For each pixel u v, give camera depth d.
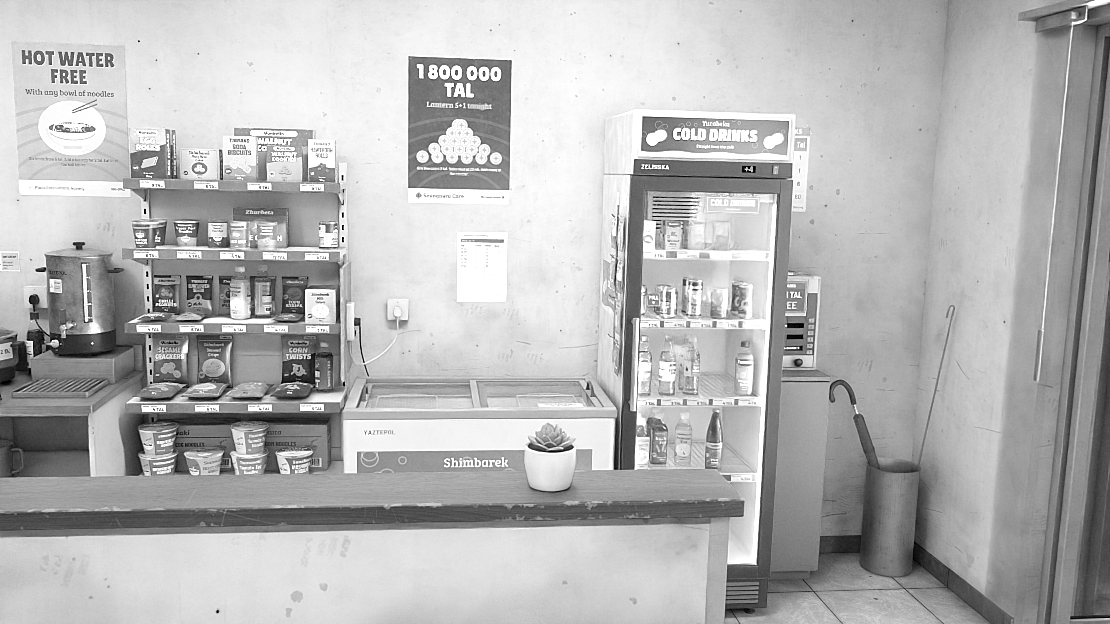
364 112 3.870
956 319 3.997
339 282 3.915
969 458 3.891
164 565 1.419
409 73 3.866
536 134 3.961
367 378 3.944
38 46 3.693
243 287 3.714
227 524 1.401
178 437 3.789
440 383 3.970
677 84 3.999
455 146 3.929
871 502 4.141
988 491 3.755
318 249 3.749
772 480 3.625
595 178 4.016
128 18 3.717
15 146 3.737
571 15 3.908
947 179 4.075
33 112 3.725
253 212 3.718
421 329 4.023
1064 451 3.456
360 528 1.445
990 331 3.750
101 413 3.444
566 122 3.968
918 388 4.309
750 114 3.418
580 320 4.096
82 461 3.753
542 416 3.490
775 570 3.999
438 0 3.840
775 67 4.036
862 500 4.369
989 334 3.756
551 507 1.454
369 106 3.869
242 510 1.400
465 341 4.052
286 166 3.631
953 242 4.024
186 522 1.393
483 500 1.455
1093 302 3.331
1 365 3.530
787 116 3.434
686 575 1.517
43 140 3.744
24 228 3.784
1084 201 3.342
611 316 3.771
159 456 3.656
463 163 3.943
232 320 3.719
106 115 3.757
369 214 3.930
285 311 3.870
